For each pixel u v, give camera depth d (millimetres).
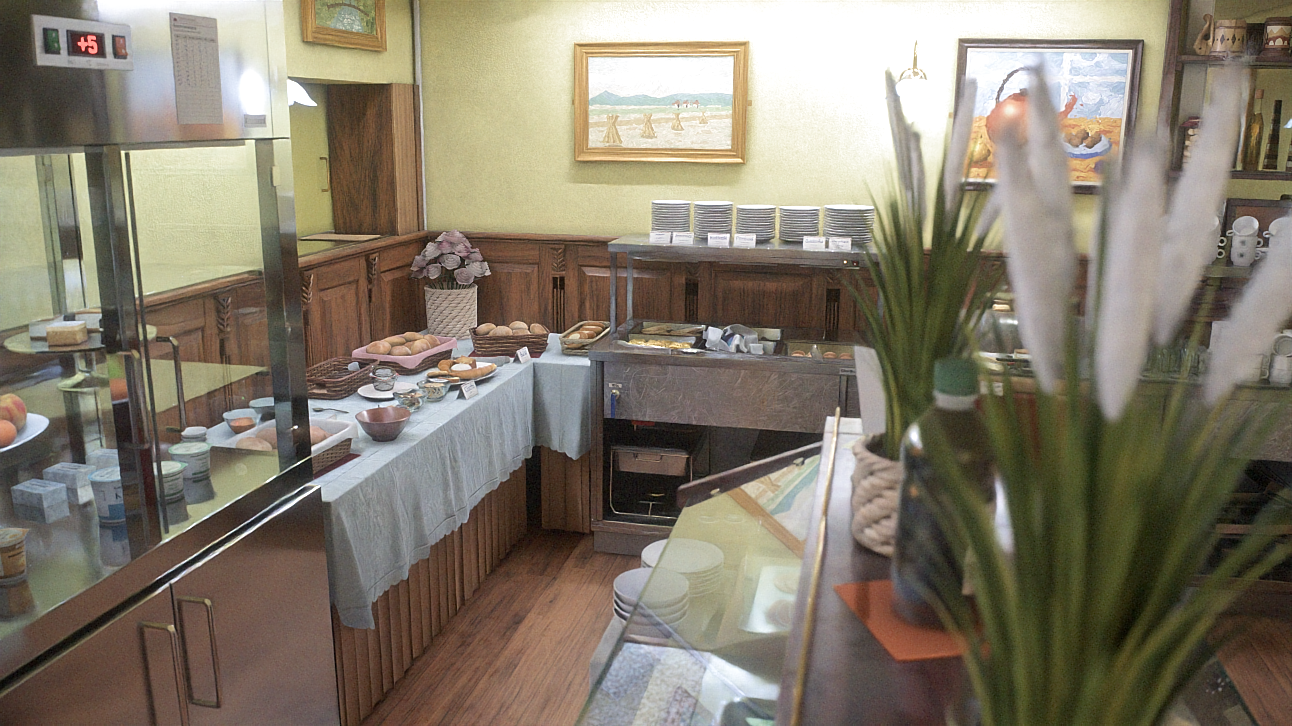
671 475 4062
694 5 4260
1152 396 3484
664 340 4176
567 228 4607
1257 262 3760
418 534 3058
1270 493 3870
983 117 4095
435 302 4454
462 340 4498
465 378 3752
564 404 4114
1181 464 398
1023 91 4038
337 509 2610
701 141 4365
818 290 4387
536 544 4205
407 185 4555
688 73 4312
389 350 3939
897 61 4130
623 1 4321
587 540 4250
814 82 4223
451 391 3648
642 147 4428
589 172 4525
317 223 4447
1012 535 479
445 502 3272
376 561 2812
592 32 4381
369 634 2926
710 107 4324
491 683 3153
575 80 4409
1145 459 372
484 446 3590
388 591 3005
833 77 4201
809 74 4220
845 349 4017
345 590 2656
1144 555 406
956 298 993
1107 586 401
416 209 4662
